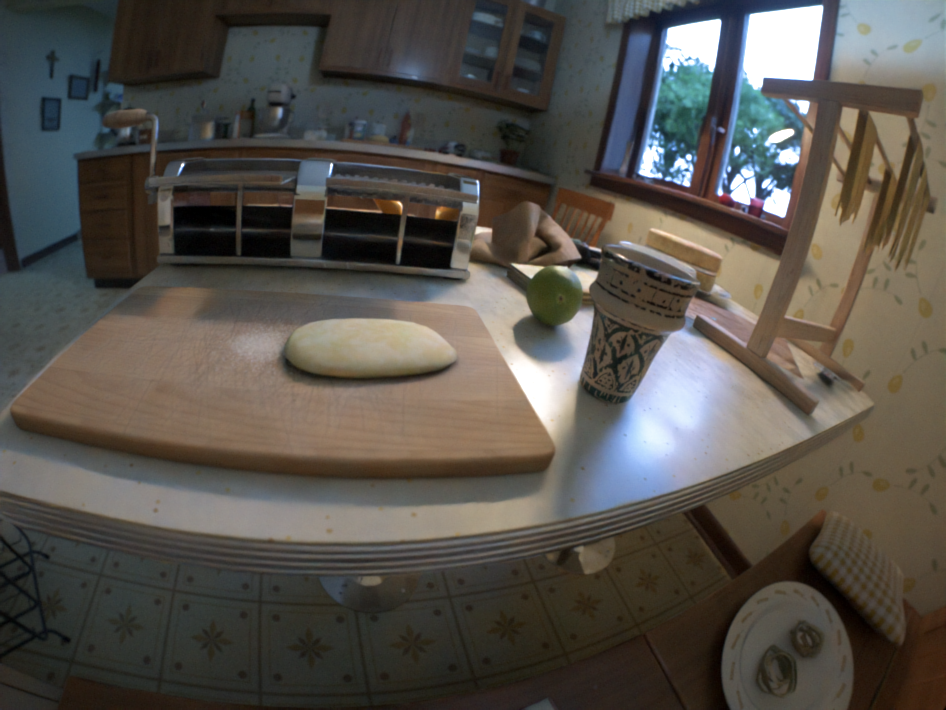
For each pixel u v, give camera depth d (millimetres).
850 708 195
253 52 1708
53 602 366
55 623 335
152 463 137
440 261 482
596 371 273
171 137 1642
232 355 213
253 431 163
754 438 265
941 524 316
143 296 251
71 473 108
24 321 1128
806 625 323
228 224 446
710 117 1143
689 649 349
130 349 186
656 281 218
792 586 401
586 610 776
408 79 1965
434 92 2207
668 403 295
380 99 2144
